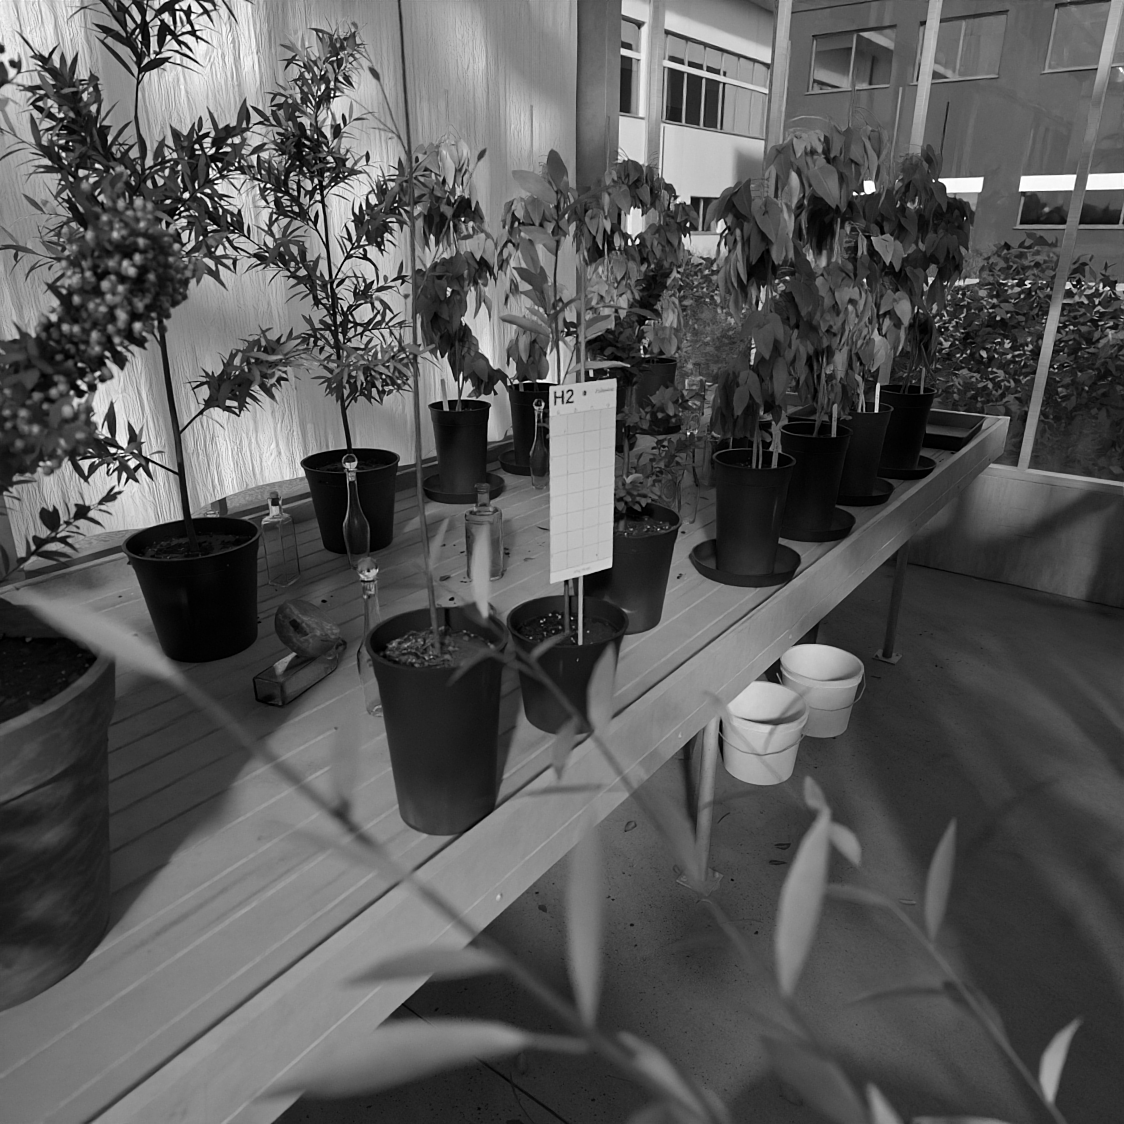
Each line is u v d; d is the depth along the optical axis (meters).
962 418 2.970
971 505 3.618
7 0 2.005
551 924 1.866
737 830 2.155
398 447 3.259
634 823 2.176
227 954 0.834
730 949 1.801
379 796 1.065
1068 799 2.270
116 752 1.155
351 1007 0.813
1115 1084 1.517
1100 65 2.955
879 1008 1.665
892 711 2.681
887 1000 1.682
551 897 1.941
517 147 3.528
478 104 3.193
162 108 2.379
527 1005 1.673
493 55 3.212
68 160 1.119
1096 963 1.766
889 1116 0.221
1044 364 3.319
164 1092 0.657
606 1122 1.454
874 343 2.022
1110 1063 1.555
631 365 1.378
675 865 2.035
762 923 1.868
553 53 3.478
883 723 2.617
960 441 2.662
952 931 1.846
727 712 0.436
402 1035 0.197
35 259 2.200
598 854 0.191
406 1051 0.193
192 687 0.183
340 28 2.723
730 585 1.687
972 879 1.993
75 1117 0.682
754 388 1.570
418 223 2.040
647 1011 1.659
